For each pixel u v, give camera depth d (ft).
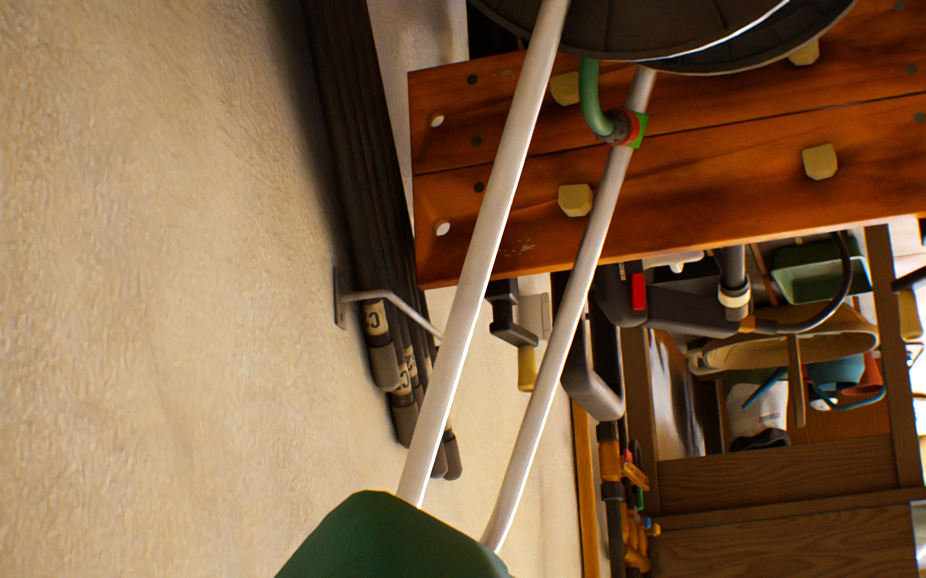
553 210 5.068
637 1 3.667
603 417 6.233
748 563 8.735
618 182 4.696
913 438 8.718
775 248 9.705
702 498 9.034
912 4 4.895
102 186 3.465
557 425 7.841
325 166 4.959
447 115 5.292
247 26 4.460
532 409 4.842
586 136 5.110
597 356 6.418
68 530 3.098
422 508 5.438
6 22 3.134
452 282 5.122
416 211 5.220
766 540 8.743
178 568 3.549
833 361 11.433
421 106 5.334
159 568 3.464
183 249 3.822
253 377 4.157
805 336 10.975
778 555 8.696
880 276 9.055
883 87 4.844
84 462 3.205
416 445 3.867
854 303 13.216
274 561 4.110
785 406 12.068
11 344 2.996
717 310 5.831
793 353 10.466
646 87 4.636
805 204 4.812
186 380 3.754
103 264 3.417
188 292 3.819
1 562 2.845
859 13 4.943
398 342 5.115
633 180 5.013
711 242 4.873
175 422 3.656
